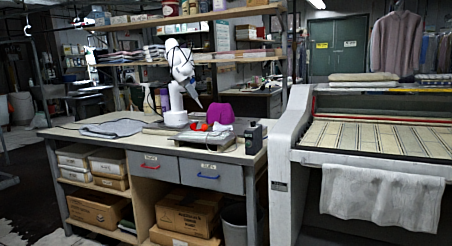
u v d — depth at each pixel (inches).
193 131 62.90
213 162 54.49
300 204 56.41
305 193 61.55
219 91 142.72
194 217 66.82
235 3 154.80
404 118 54.53
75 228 91.46
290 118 52.29
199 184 57.34
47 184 125.42
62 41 290.86
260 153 53.97
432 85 55.44
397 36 128.78
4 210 104.53
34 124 233.79
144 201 72.64
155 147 60.02
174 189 78.65
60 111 273.17
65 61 294.94
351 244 52.61
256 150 52.29
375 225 54.76
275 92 132.64
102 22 88.19
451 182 34.09
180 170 58.71
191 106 150.10
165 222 70.93
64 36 292.53
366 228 54.86
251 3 67.72
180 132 63.03
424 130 49.21
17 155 167.73
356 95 66.83
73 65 296.93
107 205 77.54
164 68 216.35
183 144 60.37
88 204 80.07
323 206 41.96
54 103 270.83
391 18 128.41
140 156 62.93
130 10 316.88
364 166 40.11
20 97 246.01
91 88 188.15
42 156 163.64
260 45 196.68
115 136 68.68
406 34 127.75
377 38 132.36
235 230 59.61
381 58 134.06
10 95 243.91
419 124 52.26
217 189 55.61
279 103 147.05
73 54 293.61
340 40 301.11
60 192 83.53
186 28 193.77
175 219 69.30
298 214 54.89
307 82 323.26
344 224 56.53
